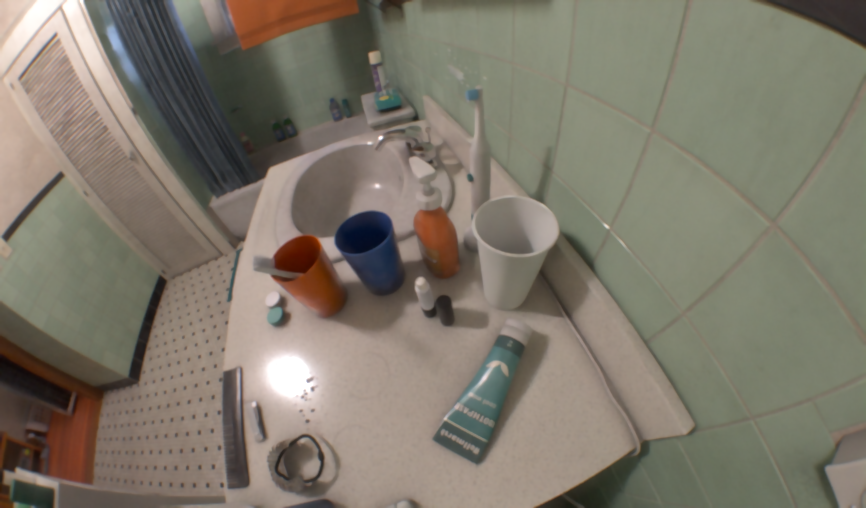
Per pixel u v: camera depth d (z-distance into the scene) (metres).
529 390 0.280
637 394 0.224
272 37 0.973
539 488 0.209
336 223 0.686
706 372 0.157
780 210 0.086
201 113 1.059
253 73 1.484
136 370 0.988
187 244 1.449
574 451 0.229
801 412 0.071
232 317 0.365
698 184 0.138
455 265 0.374
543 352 0.308
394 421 0.267
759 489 0.087
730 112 0.097
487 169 0.318
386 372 0.306
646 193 0.187
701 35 0.091
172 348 1.159
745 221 0.110
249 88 1.550
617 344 0.245
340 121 2.032
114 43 0.496
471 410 0.257
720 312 0.140
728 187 0.117
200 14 0.973
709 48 0.091
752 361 0.114
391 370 0.308
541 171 0.334
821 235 0.063
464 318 0.348
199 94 0.992
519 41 0.261
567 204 0.304
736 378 0.127
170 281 1.539
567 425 0.249
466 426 0.251
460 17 0.363
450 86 0.538
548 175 0.322
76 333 0.614
